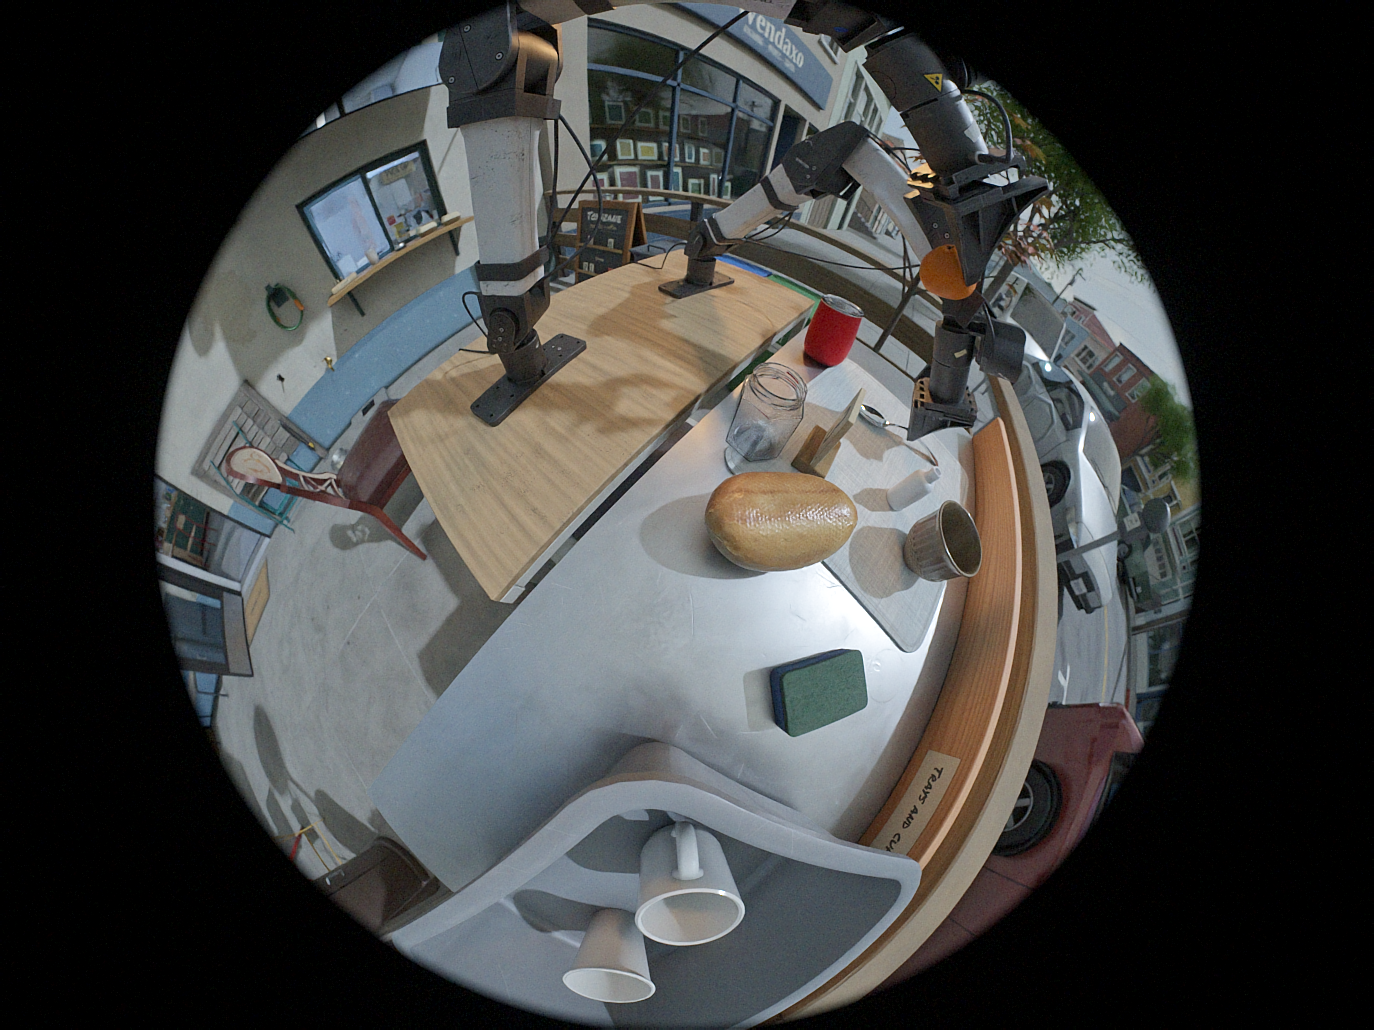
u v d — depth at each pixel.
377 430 0.698
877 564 0.281
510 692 0.203
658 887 0.080
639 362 0.374
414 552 0.936
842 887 0.068
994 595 0.218
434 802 0.125
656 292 0.481
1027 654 0.154
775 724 0.210
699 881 0.084
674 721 0.209
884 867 0.051
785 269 1.135
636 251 1.110
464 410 0.321
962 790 0.094
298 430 0.851
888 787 0.166
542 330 0.405
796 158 0.169
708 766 0.190
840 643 0.245
